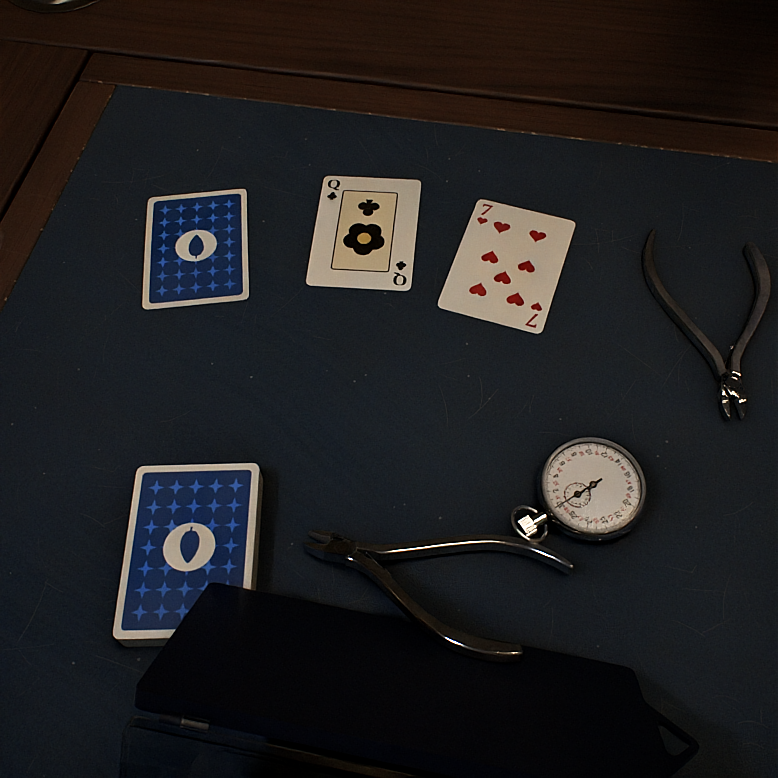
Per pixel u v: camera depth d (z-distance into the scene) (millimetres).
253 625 386
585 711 366
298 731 323
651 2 657
